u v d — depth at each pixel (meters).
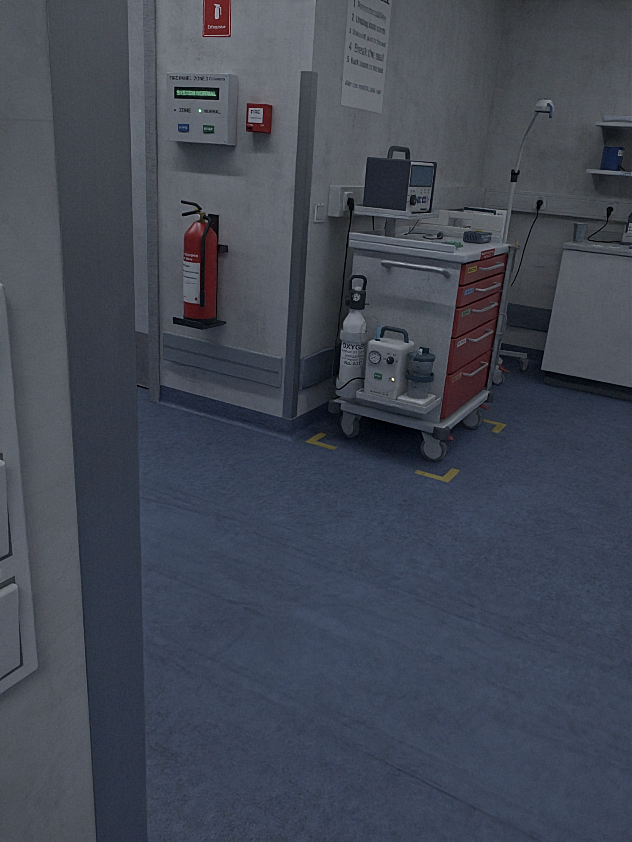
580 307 4.318
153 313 3.585
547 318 4.957
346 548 2.480
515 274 5.005
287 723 1.696
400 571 2.364
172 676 1.818
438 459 3.235
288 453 3.235
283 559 2.383
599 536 2.696
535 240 4.874
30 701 0.417
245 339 3.361
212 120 3.037
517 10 4.537
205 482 2.892
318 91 2.905
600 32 4.346
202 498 2.758
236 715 1.708
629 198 4.518
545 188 4.750
